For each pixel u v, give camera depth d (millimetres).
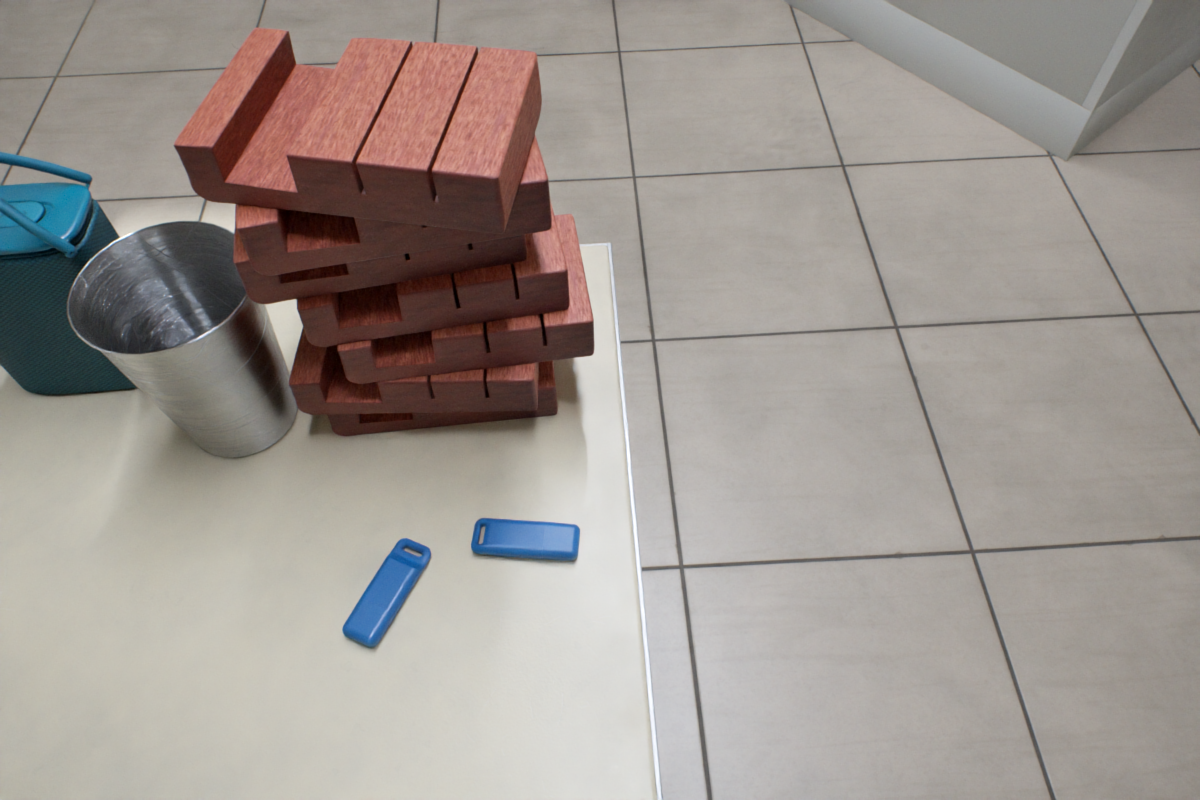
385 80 304
